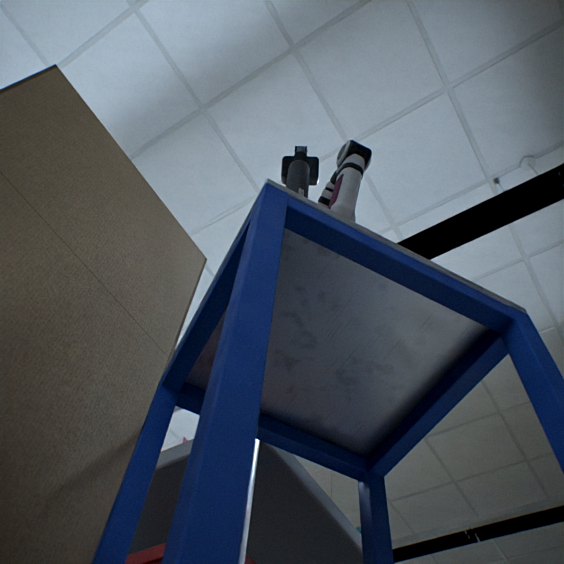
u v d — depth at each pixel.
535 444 4.208
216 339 0.870
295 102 2.981
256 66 2.899
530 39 2.721
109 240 1.119
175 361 0.858
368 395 0.905
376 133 3.032
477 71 2.820
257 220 0.621
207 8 2.771
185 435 4.516
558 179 2.785
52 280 0.924
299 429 0.963
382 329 0.830
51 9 2.842
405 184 3.178
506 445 4.242
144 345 1.068
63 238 0.996
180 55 2.905
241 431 0.367
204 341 0.831
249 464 0.349
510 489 4.509
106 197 1.178
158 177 3.295
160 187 3.329
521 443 4.217
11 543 0.669
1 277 0.832
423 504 4.714
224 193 3.312
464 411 4.092
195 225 3.448
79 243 1.030
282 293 0.811
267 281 0.529
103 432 0.876
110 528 0.675
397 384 0.887
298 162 1.294
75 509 0.768
